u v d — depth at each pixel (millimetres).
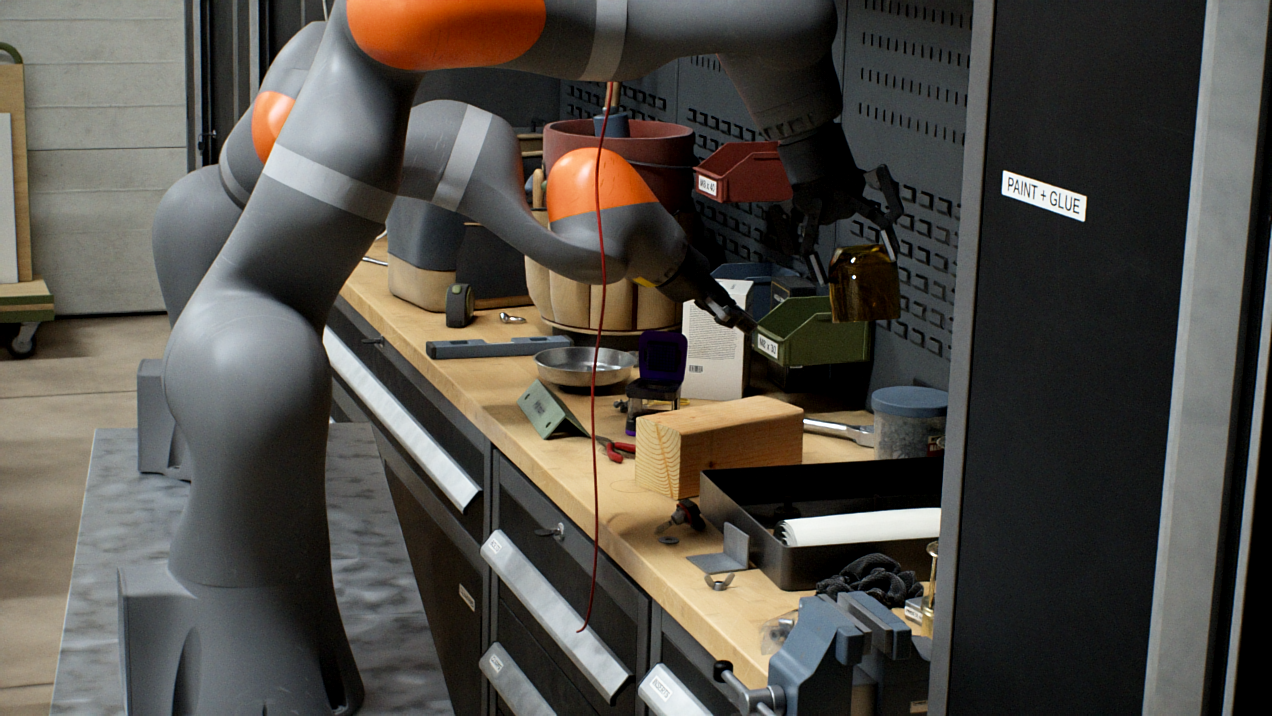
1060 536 1624
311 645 2282
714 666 2011
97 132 7621
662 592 2417
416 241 3665
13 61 7467
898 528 2442
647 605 2505
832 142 2364
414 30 2146
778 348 3064
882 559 2379
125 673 2262
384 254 4167
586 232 2768
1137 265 1506
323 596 2302
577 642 2701
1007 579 1704
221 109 5218
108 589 2677
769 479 2673
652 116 4142
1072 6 1567
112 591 2670
